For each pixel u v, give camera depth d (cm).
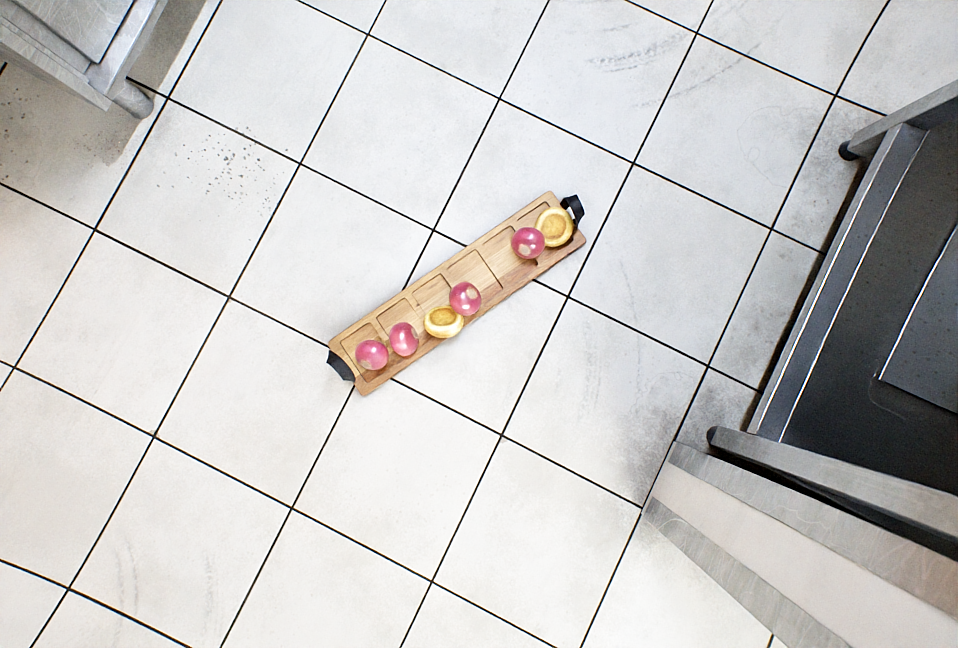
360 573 117.9
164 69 126.6
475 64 126.3
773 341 121.2
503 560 118.0
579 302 122.0
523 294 122.2
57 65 96.5
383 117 125.5
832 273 105.2
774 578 73.8
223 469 119.7
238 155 125.0
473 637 116.8
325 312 122.2
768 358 120.9
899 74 125.5
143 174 124.8
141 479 119.7
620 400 120.4
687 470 107.7
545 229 119.1
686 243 122.9
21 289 122.9
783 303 121.8
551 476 119.2
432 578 117.8
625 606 117.1
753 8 126.9
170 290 122.7
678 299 122.0
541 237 116.2
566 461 119.5
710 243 122.9
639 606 117.1
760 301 121.9
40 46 96.4
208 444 120.2
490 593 117.5
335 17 127.3
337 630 117.1
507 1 127.4
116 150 125.2
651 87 125.7
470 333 121.7
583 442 119.7
